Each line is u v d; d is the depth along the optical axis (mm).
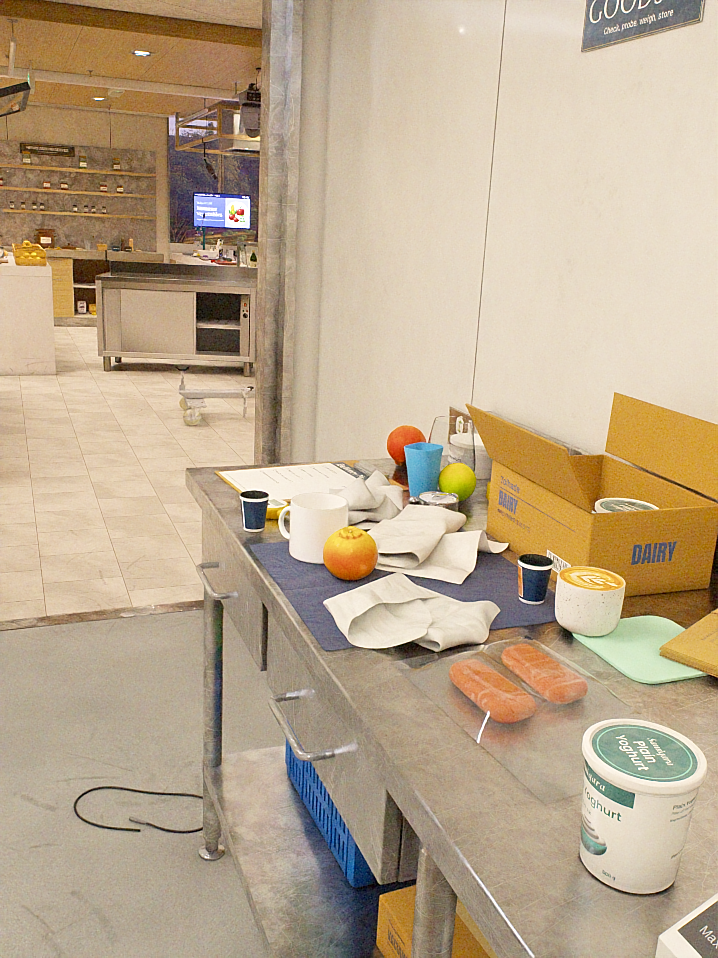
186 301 7961
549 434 1839
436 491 1636
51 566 3624
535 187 1840
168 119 11309
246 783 1910
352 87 2750
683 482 1376
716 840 771
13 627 3075
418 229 2367
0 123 10685
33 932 1791
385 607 1183
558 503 1306
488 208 2027
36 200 11035
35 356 7706
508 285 1958
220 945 1782
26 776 2279
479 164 2049
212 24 5680
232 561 1500
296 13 2786
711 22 1369
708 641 1112
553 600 1255
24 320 7597
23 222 11049
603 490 1568
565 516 1289
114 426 6046
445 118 2193
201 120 11459
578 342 1729
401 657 1069
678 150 1449
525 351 1908
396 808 914
